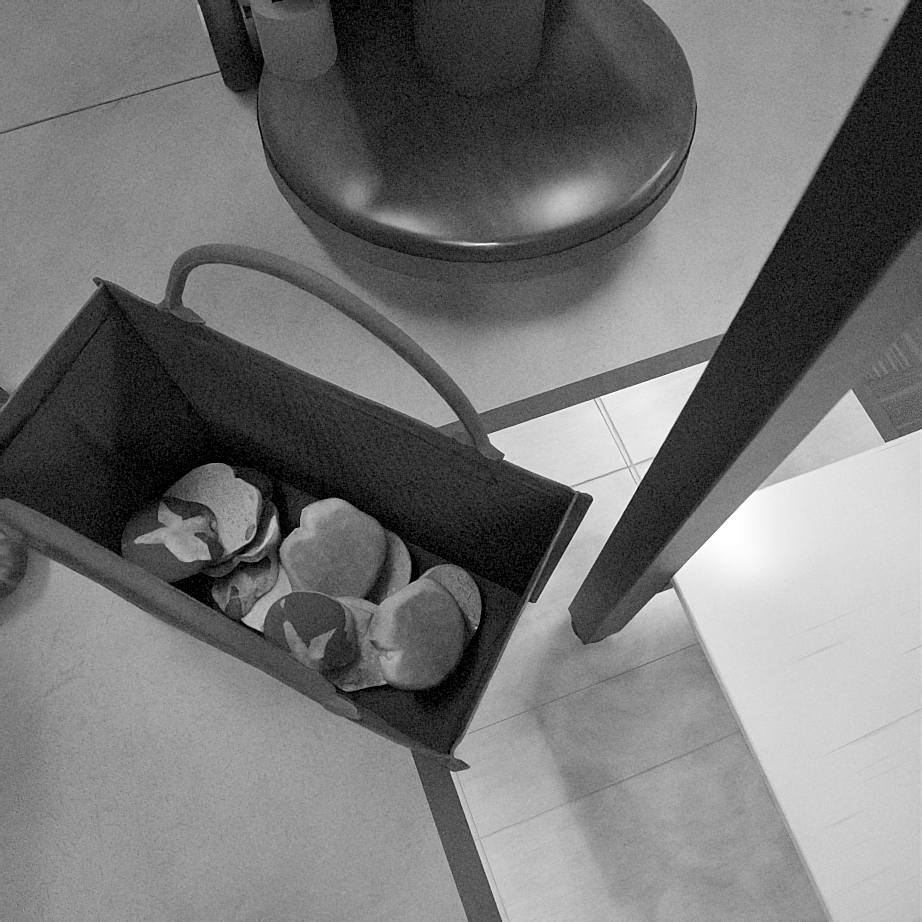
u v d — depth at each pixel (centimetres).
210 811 74.3
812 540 60.9
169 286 51.8
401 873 72.1
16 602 82.6
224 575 78.5
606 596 64.2
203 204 104.7
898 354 94.1
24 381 55.4
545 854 72.5
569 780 75.2
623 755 76.1
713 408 35.8
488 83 86.5
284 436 72.6
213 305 98.0
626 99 88.8
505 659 79.9
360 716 46.8
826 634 57.9
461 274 86.4
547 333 96.1
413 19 94.0
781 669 56.9
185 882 71.7
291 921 70.5
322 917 70.6
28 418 57.1
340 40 92.9
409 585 72.9
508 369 94.1
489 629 80.1
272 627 71.9
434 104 87.9
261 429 73.7
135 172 107.2
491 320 96.9
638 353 94.9
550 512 57.0
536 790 74.8
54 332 96.5
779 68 115.5
